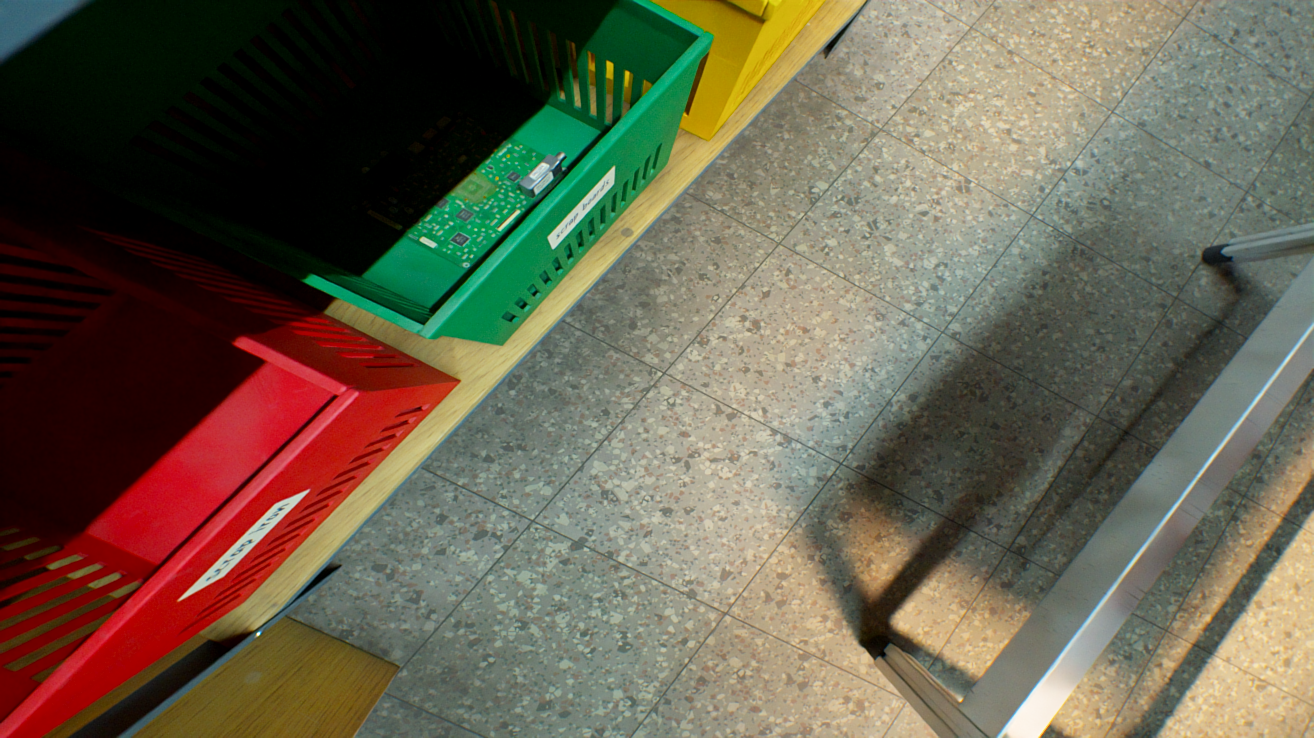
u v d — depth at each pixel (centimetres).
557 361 44.8
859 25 53.2
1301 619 52.3
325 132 33.6
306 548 31.5
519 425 43.7
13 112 19.9
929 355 49.9
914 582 47.0
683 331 46.7
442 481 42.3
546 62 31.1
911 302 50.3
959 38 54.8
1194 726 49.3
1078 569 37.3
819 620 45.4
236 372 31.7
